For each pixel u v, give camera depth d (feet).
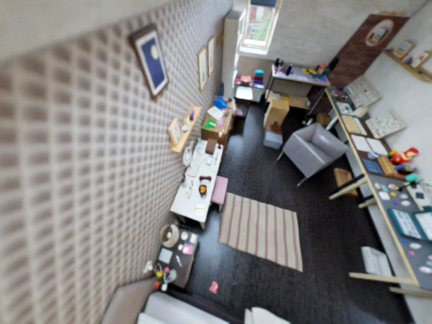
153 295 4.105
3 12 0.809
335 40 8.969
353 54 8.790
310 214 7.333
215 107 7.801
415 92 6.315
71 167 1.610
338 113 8.372
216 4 5.656
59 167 1.496
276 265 6.048
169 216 5.076
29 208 1.325
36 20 0.991
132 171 2.648
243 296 5.460
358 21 7.845
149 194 3.415
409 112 6.391
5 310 1.299
